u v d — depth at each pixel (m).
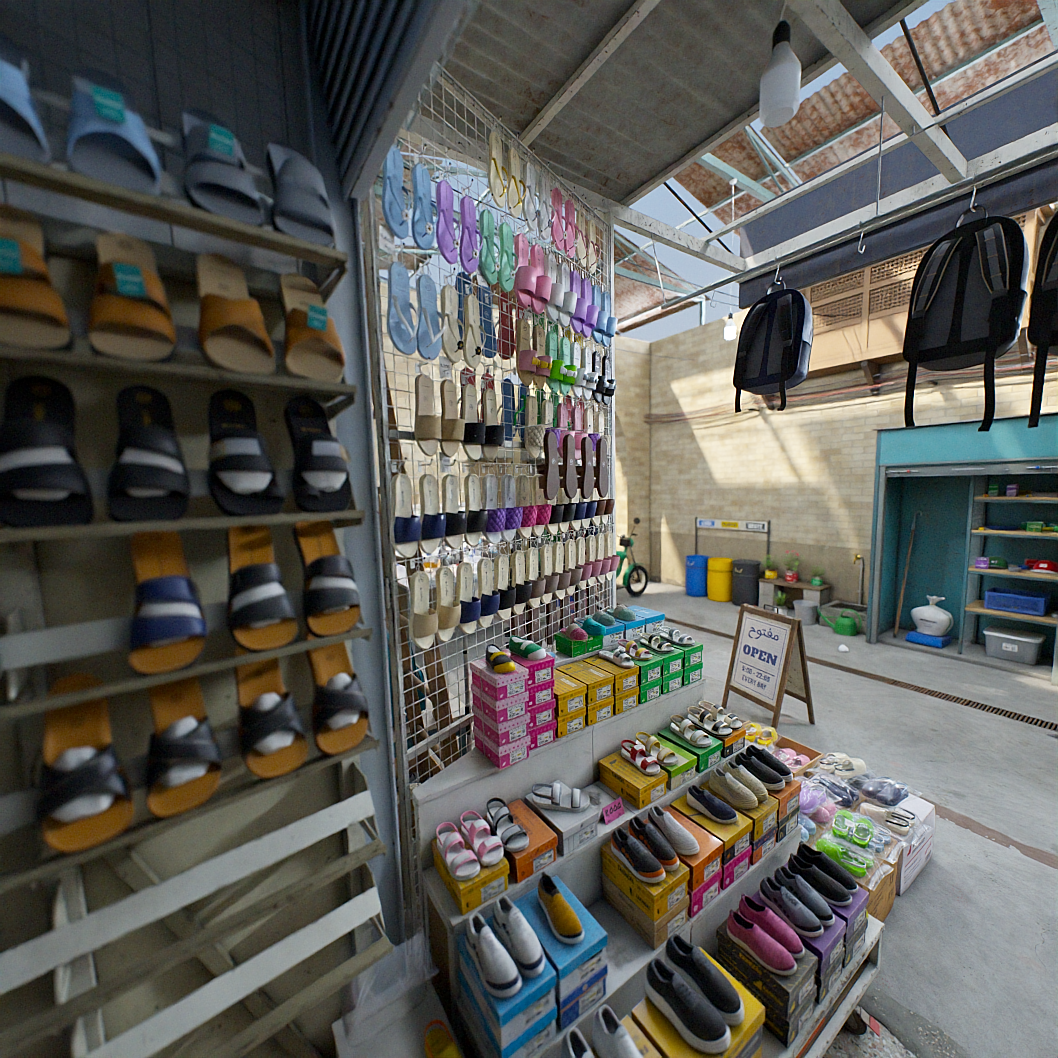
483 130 1.967
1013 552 4.662
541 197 1.840
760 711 3.706
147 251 0.824
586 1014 1.196
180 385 0.947
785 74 1.267
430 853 1.405
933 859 2.240
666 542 8.285
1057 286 1.311
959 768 2.925
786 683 3.619
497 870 1.288
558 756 1.669
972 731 3.339
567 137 2.000
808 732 3.383
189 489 0.808
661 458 8.220
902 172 2.402
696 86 1.761
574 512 2.028
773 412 6.538
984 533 4.449
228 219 0.791
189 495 0.812
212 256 0.896
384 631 1.282
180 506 0.794
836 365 5.447
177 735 0.825
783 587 6.606
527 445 1.833
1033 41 3.508
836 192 2.652
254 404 1.033
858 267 2.607
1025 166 2.026
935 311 1.549
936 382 5.042
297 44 1.096
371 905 1.121
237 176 0.807
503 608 1.691
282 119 1.074
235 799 0.855
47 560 0.841
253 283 0.983
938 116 1.915
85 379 0.857
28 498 0.689
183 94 0.917
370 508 1.270
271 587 0.901
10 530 0.653
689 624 5.991
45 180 0.662
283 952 1.003
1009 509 4.660
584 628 2.040
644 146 2.066
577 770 1.727
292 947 1.014
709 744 1.848
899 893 2.048
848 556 5.912
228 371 0.805
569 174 2.259
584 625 2.040
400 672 1.411
